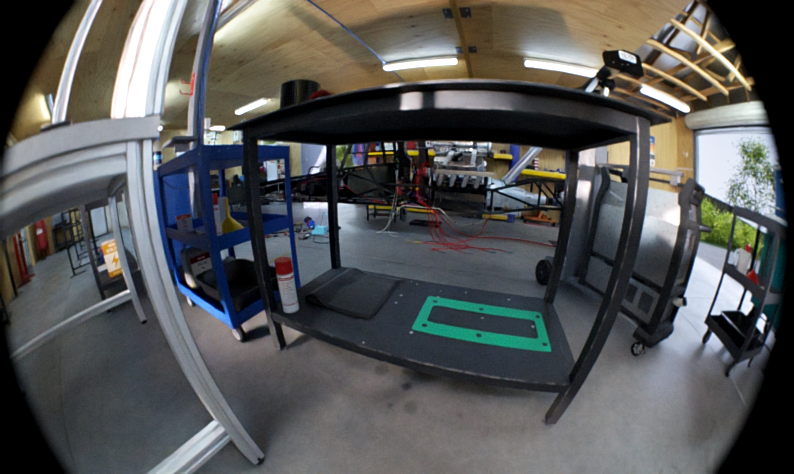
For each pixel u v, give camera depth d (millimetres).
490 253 2170
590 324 998
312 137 933
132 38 386
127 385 468
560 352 589
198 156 634
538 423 546
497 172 3987
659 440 246
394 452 519
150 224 235
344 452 512
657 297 615
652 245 666
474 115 593
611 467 282
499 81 337
